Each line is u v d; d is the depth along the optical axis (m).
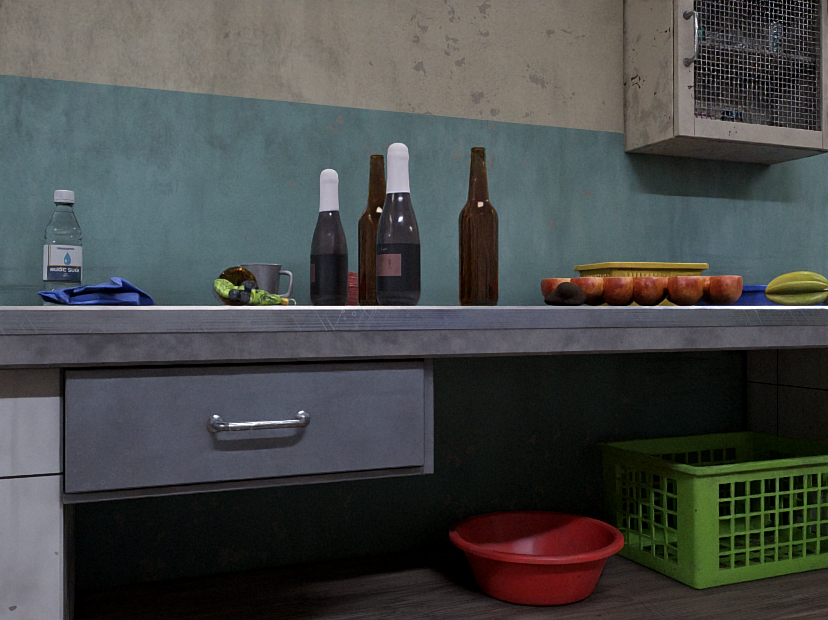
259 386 1.028
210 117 1.699
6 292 1.556
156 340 0.960
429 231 1.881
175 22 1.675
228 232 1.711
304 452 1.049
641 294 1.401
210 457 1.005
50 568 0.961
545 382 1.992
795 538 1.891
